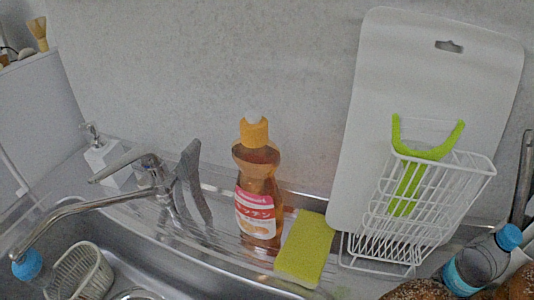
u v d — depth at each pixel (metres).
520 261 0.153
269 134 0.344
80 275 0.395
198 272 0.325
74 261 0.412
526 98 0.177
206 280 0.334
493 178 0.246
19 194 0.470
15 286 0.264
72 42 0.385
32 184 0.430
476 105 0.191
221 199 0.410
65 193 0.404
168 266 0.371
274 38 0.260
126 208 0.383
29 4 0.532
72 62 0.422
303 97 0.292
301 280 0.262
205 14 0.269
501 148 0.221
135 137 0.481
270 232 0.299
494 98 0.180
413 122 0.167
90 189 0.417
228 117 0.353
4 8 0.606
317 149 0.330
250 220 0.292
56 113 0.482
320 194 0.360
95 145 0.378
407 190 0.201
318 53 0.253
